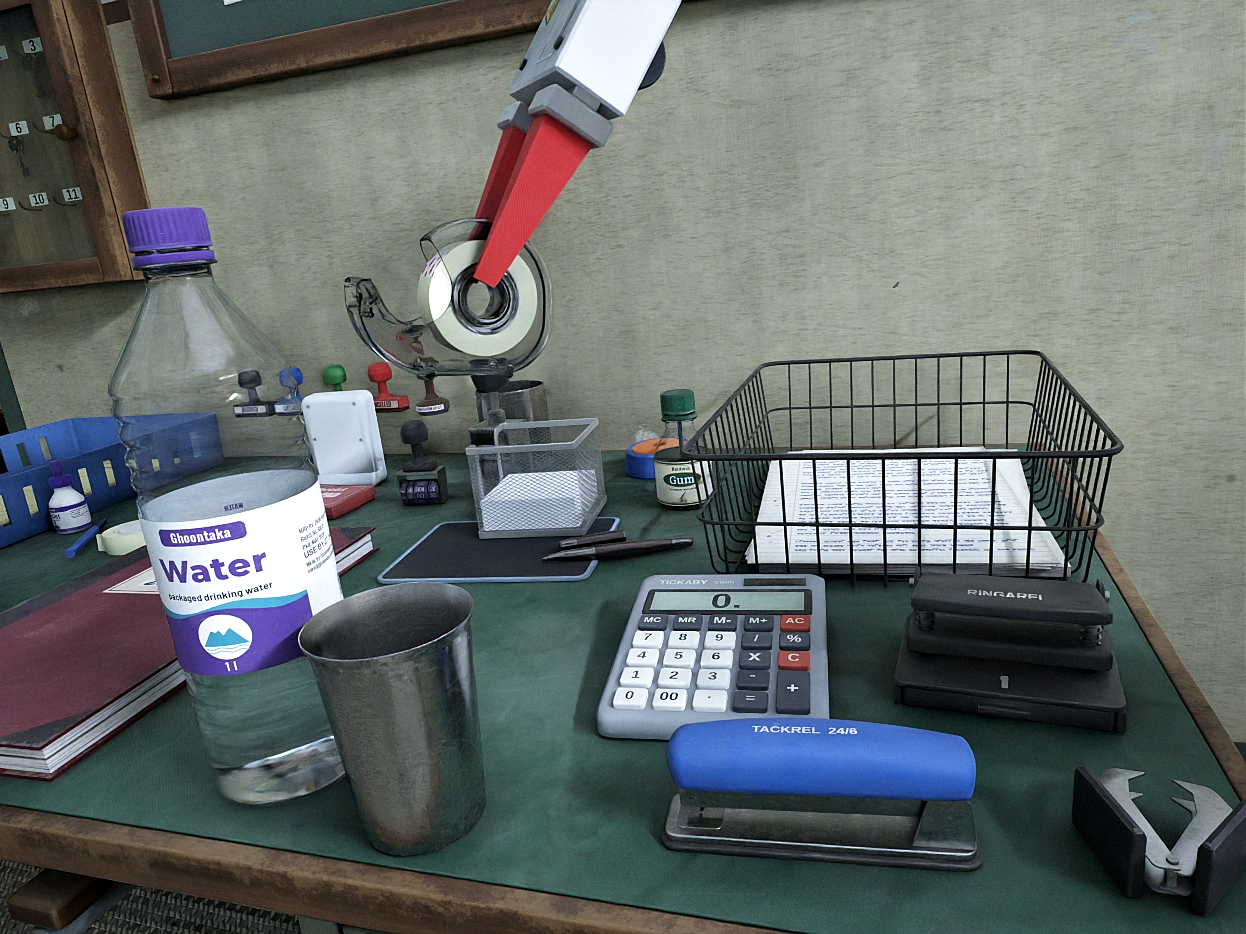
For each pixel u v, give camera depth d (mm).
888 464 807
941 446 902
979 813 360
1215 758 381
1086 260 828
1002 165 825
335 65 982
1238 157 767
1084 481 888
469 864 361
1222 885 300
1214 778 366
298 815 404
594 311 994
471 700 371
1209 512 862
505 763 428
